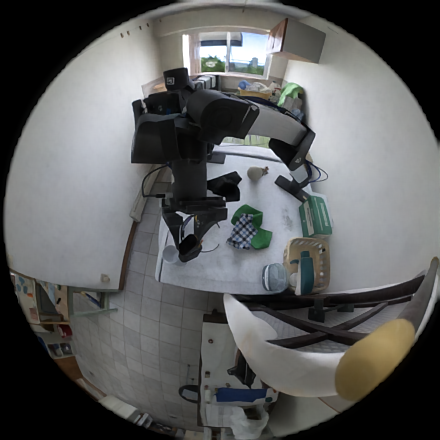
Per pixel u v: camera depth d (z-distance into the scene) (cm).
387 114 13.4
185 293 126.0
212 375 41.5
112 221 108.1
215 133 15.0
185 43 64.1
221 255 50.2
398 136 13.1
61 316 62.1
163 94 16.5
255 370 7.8
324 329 12.3
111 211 105.4
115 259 112.7
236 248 51.5
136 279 126.4
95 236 84.6
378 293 10.4
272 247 52.2
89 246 76.6
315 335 11.5
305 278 23.2
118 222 117.9
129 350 84.9
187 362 90.9
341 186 53.9
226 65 106.6
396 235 20.9
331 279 53.8
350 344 6.2
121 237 124.1
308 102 72.3
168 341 100.8
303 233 54.4
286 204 60.6
